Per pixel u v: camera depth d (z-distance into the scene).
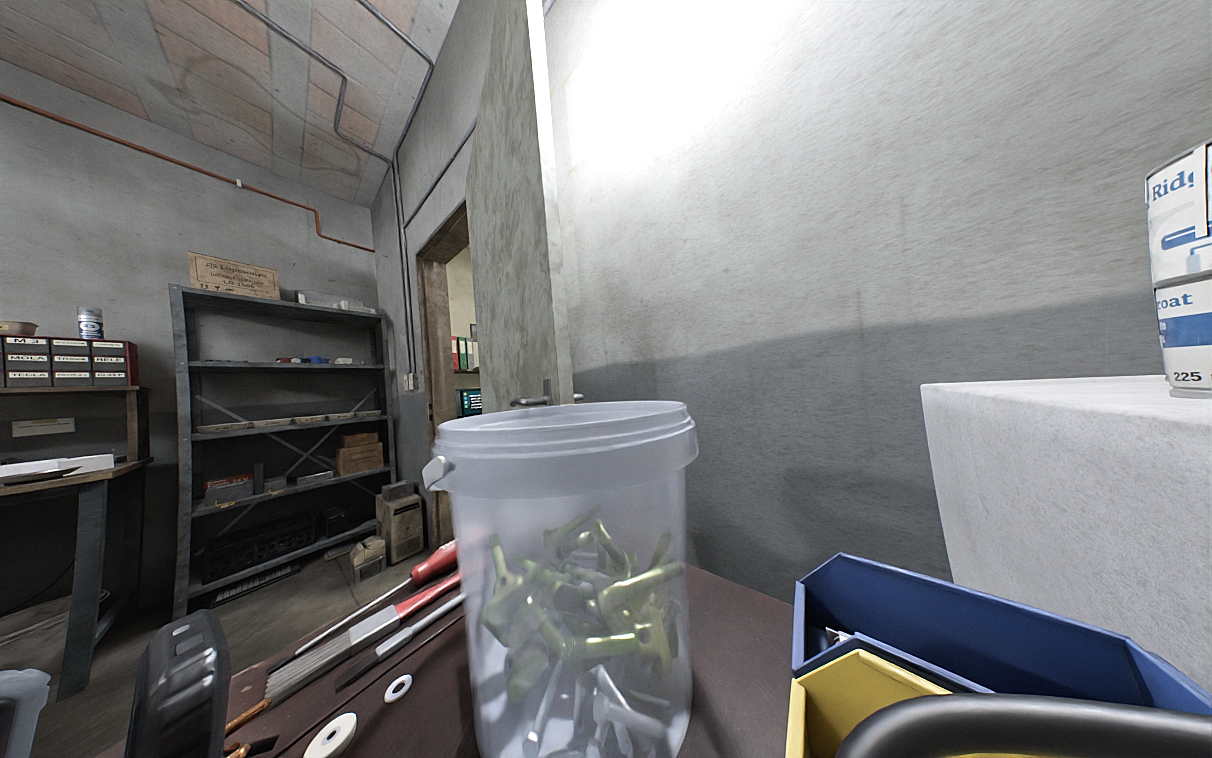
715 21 0.637
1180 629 0.166
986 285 0.416
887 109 0.474
